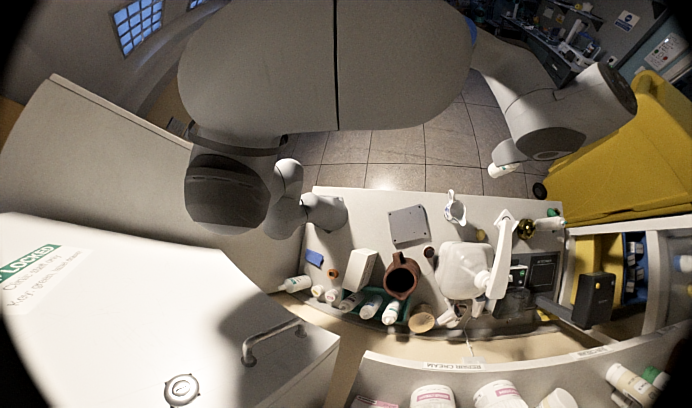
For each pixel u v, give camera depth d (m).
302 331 0.141
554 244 0.234
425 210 0.583
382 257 0.600
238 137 0.074
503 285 0.140
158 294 0.061
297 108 0.056
